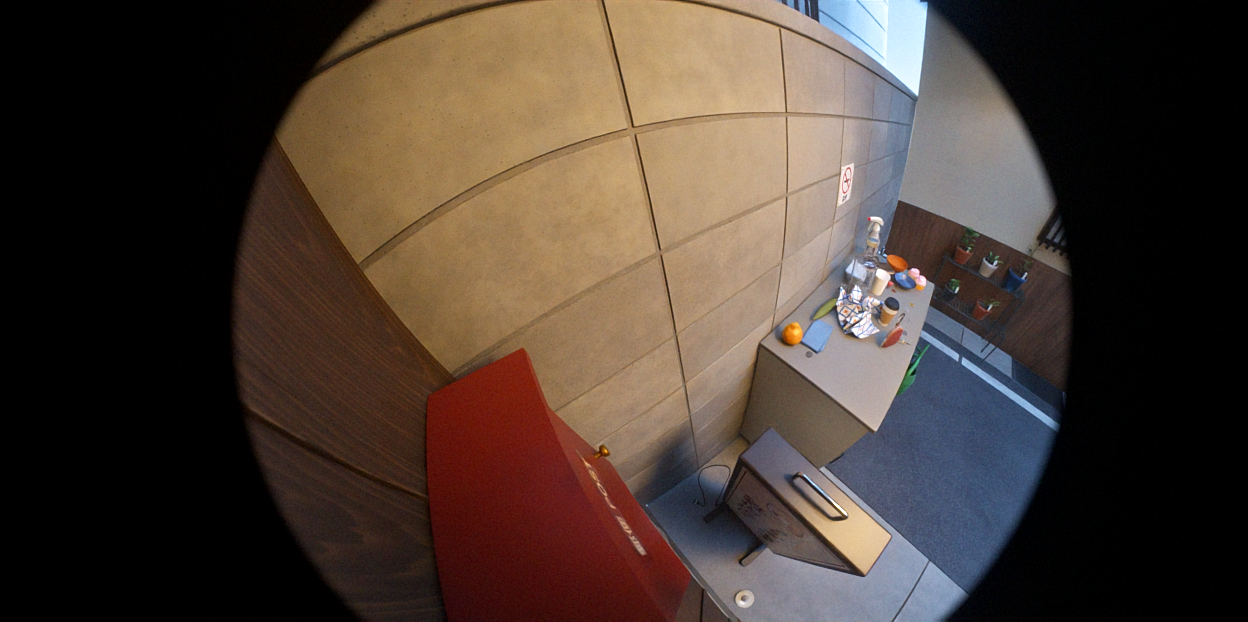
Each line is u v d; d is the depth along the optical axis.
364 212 0.155
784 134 0.432
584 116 0.246
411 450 0.150
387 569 0.063
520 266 0.304
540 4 0.138
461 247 0.246
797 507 0.383
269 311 0.060
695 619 0.392
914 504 0.780
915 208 1.459
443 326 0.272
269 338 0.057
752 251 0.564
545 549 0.111
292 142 0.075
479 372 0.233
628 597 0.090
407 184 0.174
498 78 0.170
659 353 0.556
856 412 0.565
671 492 1.285
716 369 0.754
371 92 0.104
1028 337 0.836
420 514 0.115
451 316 0.274
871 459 1.073
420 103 0.139
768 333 0.859
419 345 0.253
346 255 0.153
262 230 0.058
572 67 0.202
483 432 0.179
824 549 0.330
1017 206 0.688
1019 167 0.575
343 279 0.142
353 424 0.103
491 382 0.222
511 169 0.239
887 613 0.466
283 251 0.076
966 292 1.293
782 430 0.978
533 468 0.156
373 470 0.096
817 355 0.737
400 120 0.136
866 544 0.278
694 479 1.318
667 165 0.343
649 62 0.237
